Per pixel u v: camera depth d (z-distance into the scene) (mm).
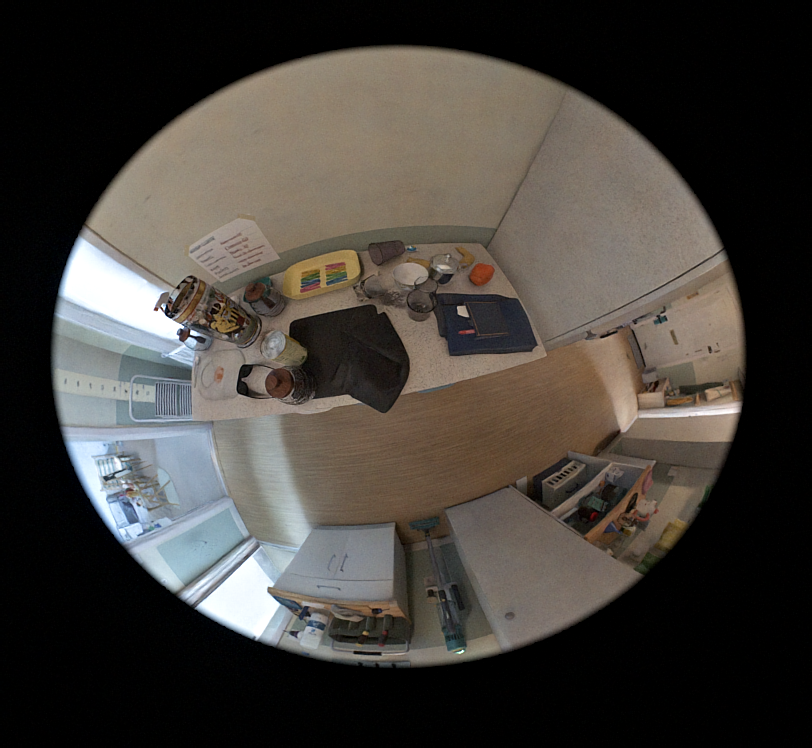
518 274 485
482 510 806
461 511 865
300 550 536
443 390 1271
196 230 201
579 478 752
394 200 353
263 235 340
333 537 724
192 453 971
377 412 1220
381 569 432
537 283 419
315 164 195
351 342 416
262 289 347
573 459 987
